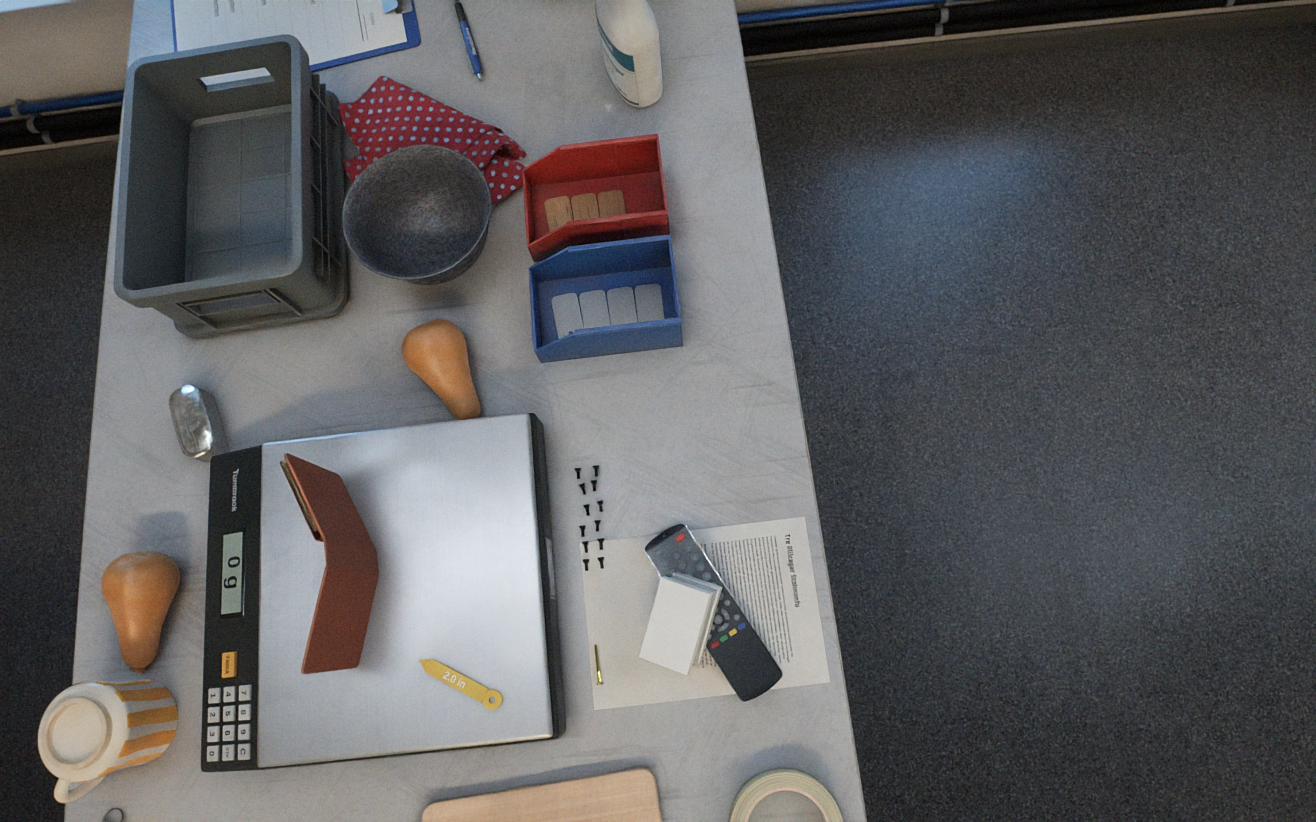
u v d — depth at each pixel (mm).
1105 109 1919
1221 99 1920
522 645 737
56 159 1924
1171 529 1646
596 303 897
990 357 1757
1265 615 1594
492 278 915
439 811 753
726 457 852
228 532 802
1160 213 1841
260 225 927
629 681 792
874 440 1713
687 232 924
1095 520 1655
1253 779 1512
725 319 894
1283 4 1913
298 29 1012
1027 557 1639
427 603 750
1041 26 1901
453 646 738
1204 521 1648
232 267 913
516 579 754
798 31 1769
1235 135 1892
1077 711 1555
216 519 812
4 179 1947
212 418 857
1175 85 1933
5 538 1701
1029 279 1804
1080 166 1879
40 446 1756
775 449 853
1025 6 1772
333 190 925
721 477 846
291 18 1017
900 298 1800
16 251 1891
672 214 931
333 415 875
